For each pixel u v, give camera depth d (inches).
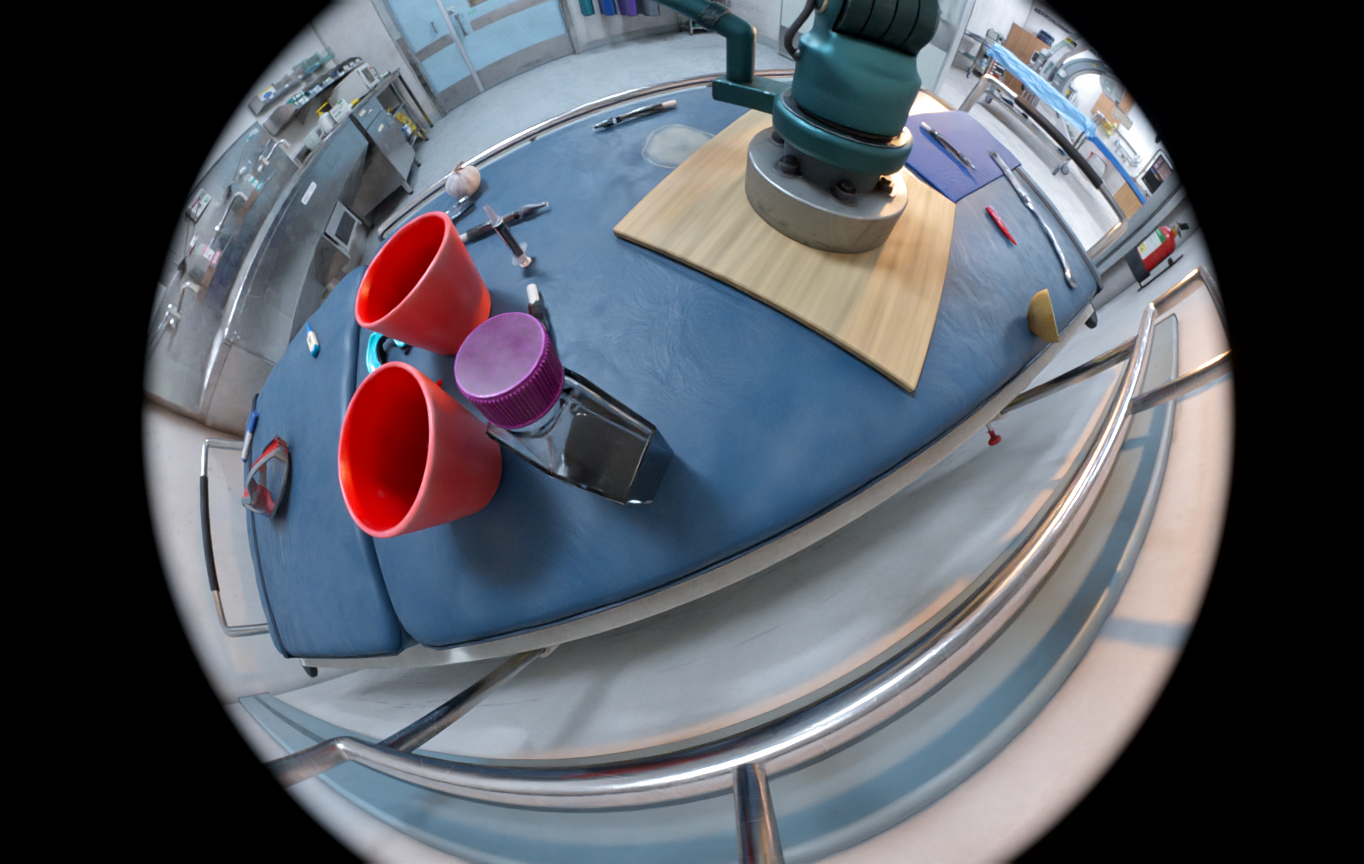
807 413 9.11
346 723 8.13
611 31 72.13
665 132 12.47
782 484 8.74
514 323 3.72
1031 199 11.37
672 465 9.02
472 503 7.69
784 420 9.11
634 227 10.44
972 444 26.20
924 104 13.79
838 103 5.47
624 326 10.01
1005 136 59.96
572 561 8.57
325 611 8.09
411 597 8.36
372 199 52.30
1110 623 2.15
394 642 8.26
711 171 10.98
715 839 3.06
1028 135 64.11
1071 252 10.33
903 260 9.67
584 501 8.93
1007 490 13.14
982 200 11.06
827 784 3.78
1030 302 8.82
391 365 6.07
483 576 8.55
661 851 2.86
